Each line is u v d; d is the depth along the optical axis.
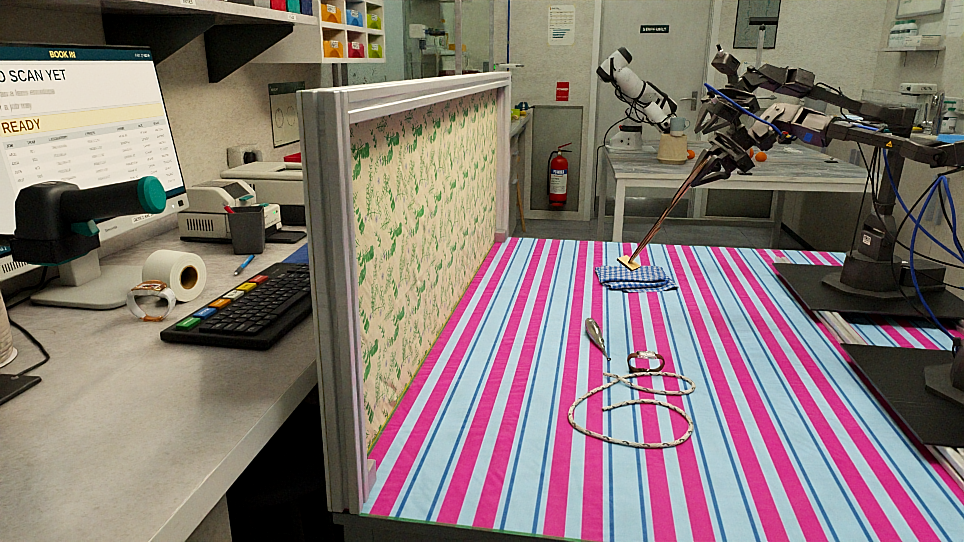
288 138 2.368
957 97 3.943
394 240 1.132
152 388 0.874
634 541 0.859
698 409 1.186
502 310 1.654
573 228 5.518
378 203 1.037
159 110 1.391
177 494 0.661
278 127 2.286
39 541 0.596
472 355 1.401
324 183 0.784
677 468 1.014
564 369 1.339
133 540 0.597
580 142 5.597
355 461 0.882
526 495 0.950
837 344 1.460
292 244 1.561
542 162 5.695
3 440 0.754
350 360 0.839
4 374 0.894
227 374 0.914
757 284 1.852
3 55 1.012
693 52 5.316
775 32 5.130
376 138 1.011
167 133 1.413
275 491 1.108
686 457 1.042
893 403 1.133
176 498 0.655
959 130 3.904
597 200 5.778
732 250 2.185
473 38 5.485
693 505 0.929
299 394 0.911
